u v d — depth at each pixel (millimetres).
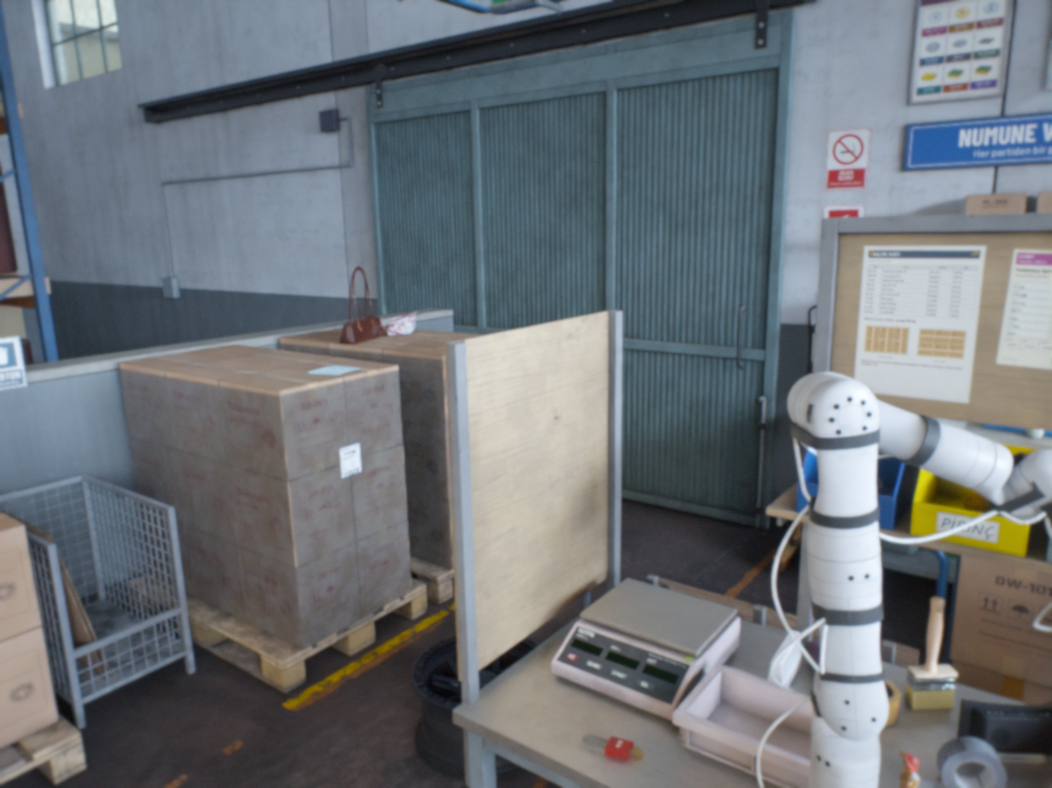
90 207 8812
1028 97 3427
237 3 6570
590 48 4534
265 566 3108
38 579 2971
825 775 1108
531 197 5013
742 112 4097
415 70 5399
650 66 4331
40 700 2586
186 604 3110
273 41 6385
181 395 3250
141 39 7546
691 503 4709
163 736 2774
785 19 3859
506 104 4968
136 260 8414
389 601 3408
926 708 1518
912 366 1528
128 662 3054
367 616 3316
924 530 1347
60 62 9017
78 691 2804
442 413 3572
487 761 1567
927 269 1480
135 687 3076
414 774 2553
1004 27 3426
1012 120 3467
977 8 3472
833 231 1551
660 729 1478
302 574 3003
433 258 5636
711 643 1615
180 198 7663
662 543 4332
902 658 1788
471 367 1480
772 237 4103
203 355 3654
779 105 3954
